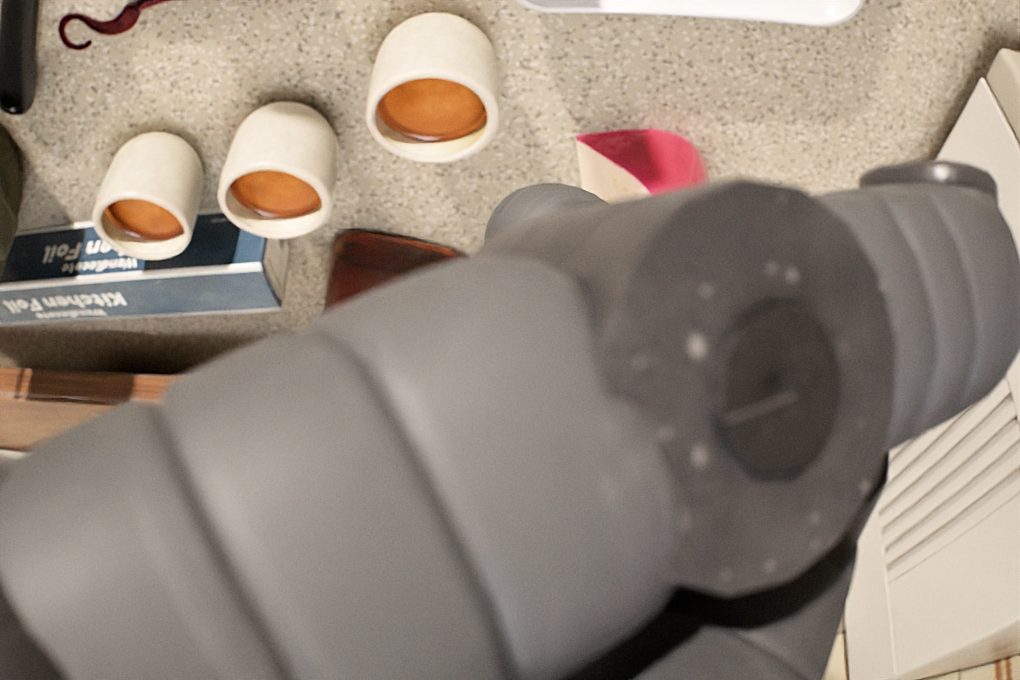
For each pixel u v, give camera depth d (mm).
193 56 402
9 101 400
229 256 486
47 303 509
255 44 399
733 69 415
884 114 434
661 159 446
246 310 521
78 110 426
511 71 421
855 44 392
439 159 395
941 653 402
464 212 517
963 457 411
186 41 393
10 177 418
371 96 362
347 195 502
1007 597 346
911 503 467
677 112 444
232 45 398
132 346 650
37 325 621
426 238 539
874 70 406
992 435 383
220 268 483
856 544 50
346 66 415
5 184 412
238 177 421
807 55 402
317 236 535
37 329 627
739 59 408
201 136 453
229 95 428
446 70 349
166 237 460
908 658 439
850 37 388
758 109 439
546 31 398
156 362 672
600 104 440
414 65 350
